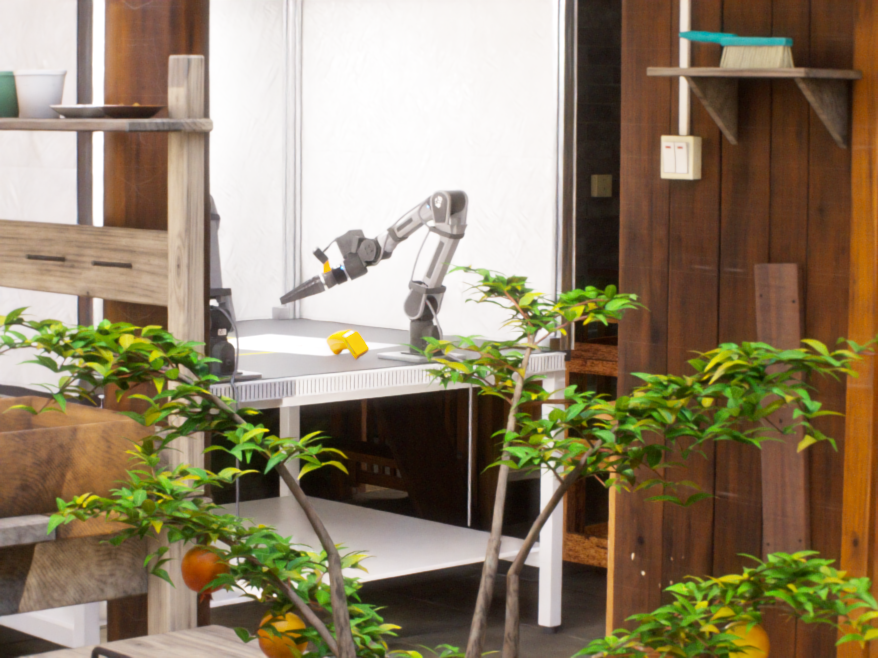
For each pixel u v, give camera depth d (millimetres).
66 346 2642
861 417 4465
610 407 2544
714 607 2725
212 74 6913
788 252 4604
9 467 3552
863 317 4444
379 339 6540
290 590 2843
